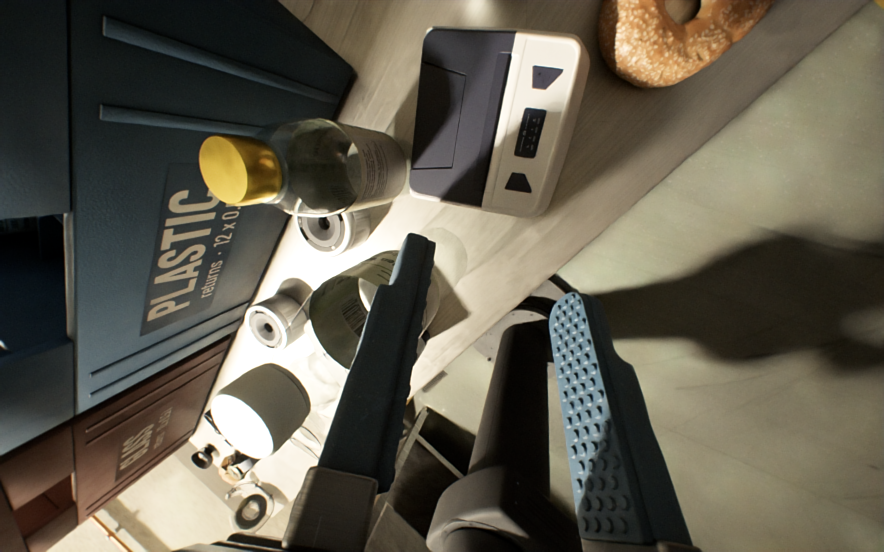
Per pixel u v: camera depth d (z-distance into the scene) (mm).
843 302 873
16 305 317
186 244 250
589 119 221
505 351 954
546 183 204
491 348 1170
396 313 76
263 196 141
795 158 804
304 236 303
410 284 84
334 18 257
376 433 58
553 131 191
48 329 320
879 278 829
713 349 1032
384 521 1086
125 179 177
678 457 1212
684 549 63
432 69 195
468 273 298
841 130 759
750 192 858
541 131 192
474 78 189
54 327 324
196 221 241
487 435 657
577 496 82
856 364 913
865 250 819
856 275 843
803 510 1117
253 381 106
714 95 195
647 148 216
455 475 1413
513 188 207
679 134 207
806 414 1005
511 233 270
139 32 136
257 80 197
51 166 146
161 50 147
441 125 205
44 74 124
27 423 252
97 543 1053
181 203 219
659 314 1052
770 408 1035
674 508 69
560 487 1476
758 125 806
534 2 209
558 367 107
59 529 450
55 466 333
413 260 90
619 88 210
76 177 158
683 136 207
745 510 1194
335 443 55
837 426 986
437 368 354
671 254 977
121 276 223
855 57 711
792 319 928
